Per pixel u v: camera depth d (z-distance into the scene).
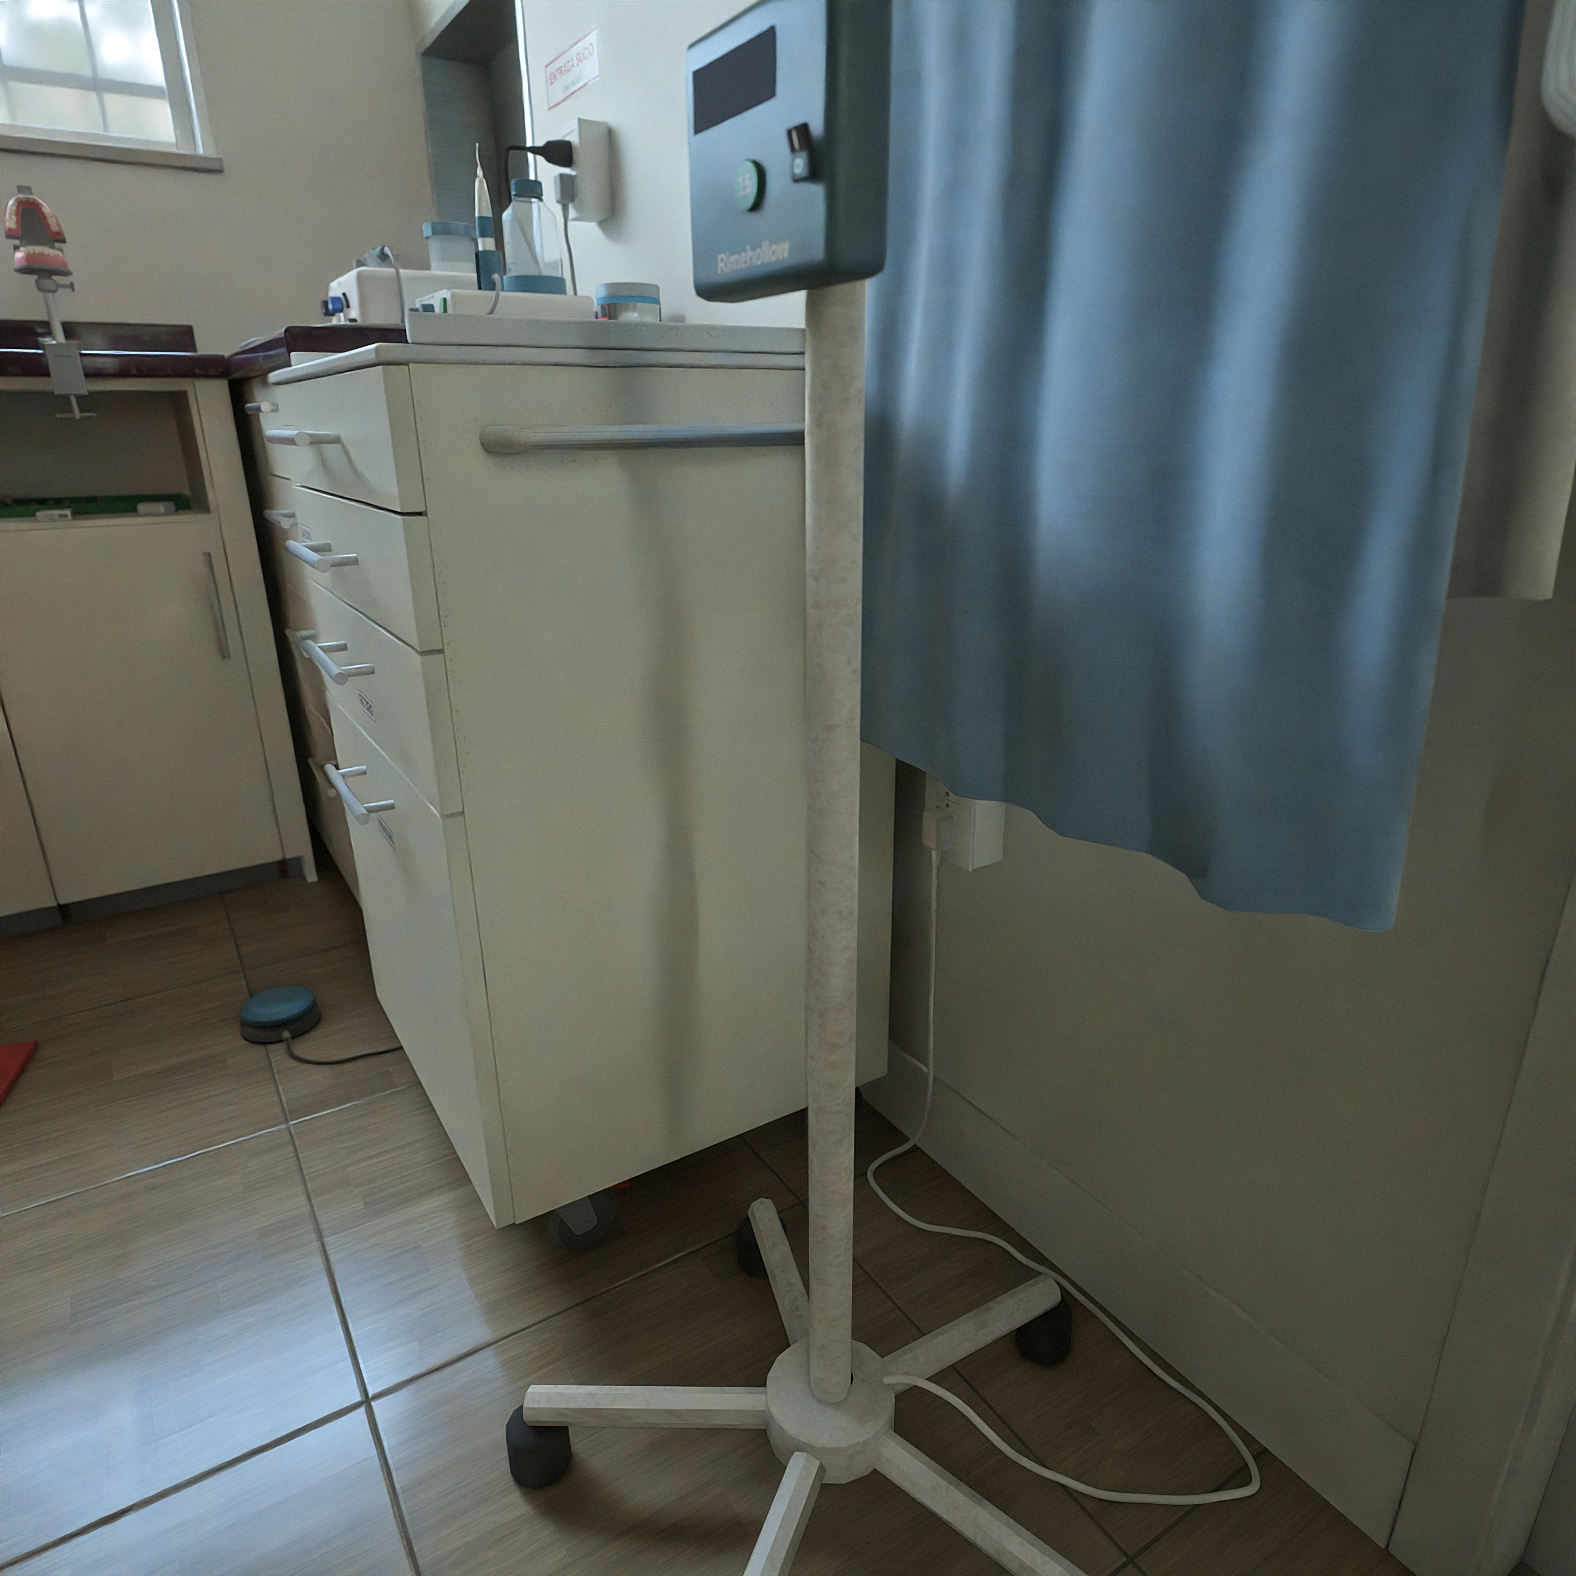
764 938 1.030
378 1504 0.823
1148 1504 0.817
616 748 0.883
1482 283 0.443
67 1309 1.007
